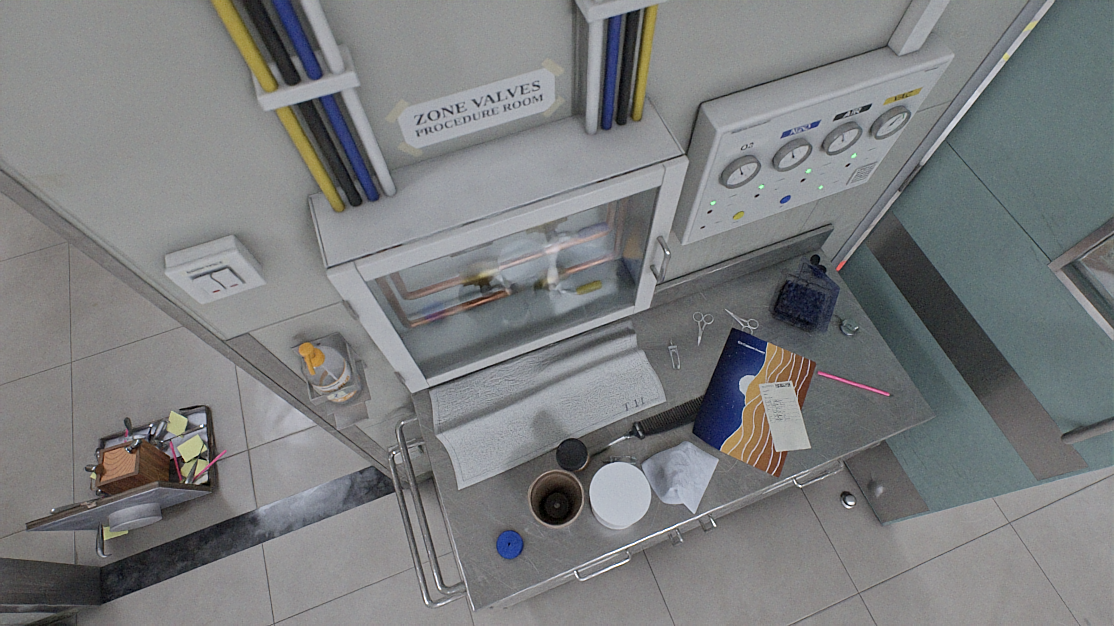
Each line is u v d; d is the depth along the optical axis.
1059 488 2.112
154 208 0.704
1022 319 1.269
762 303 1.500
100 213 0.682
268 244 0.825
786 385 1.403
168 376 2.334
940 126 1.262
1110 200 1.029
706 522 1.938
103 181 0.649
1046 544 2.031
